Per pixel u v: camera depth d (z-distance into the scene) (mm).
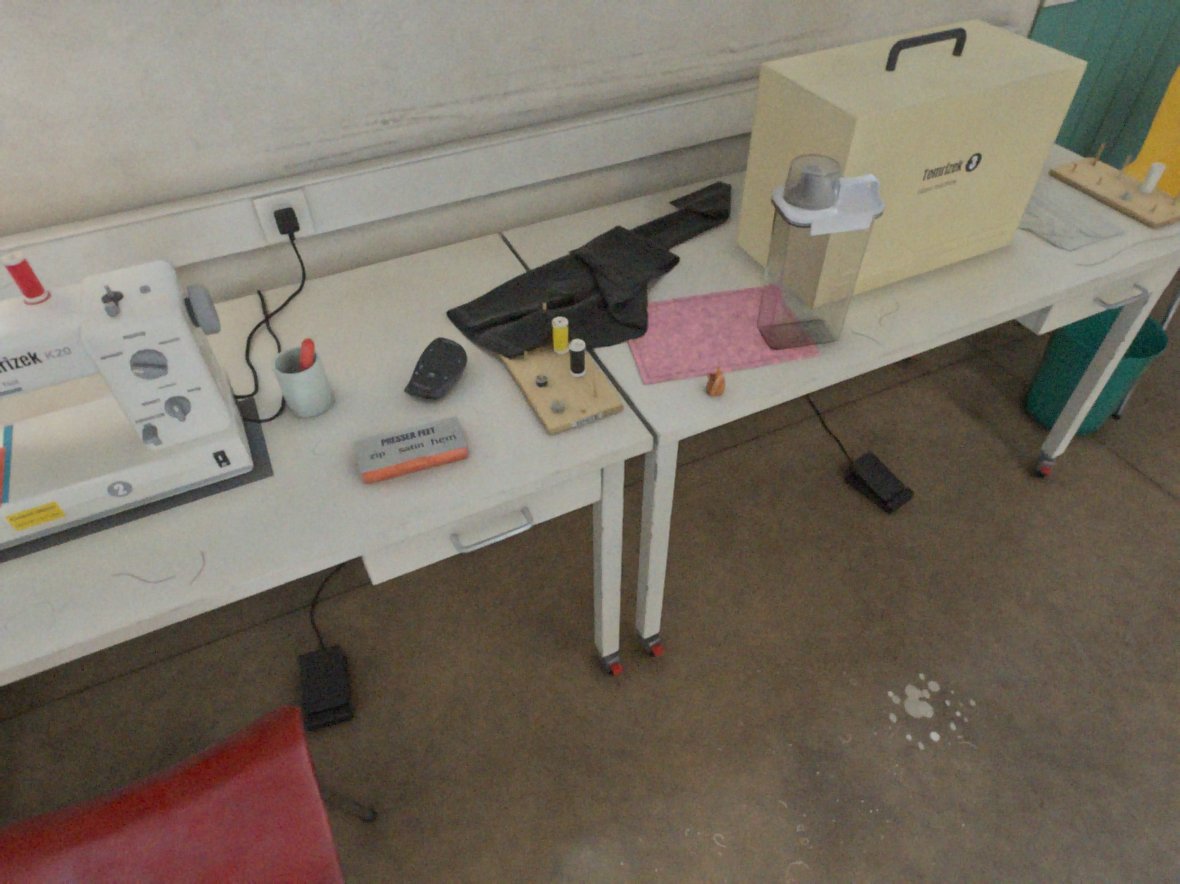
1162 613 1767
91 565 989
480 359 1268
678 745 1567
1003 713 1606
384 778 1527
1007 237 1471
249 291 1458
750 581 1840
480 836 1450
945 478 2060
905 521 1961
